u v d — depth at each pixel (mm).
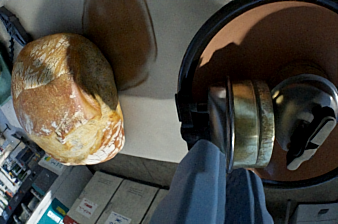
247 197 53
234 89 93
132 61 193
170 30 156
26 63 163
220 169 57
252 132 84
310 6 58
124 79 213
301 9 66
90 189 2134
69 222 1777
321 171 110
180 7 138
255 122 83
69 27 195
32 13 201
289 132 97
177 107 107
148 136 264
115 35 179
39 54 159
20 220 1779
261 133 83
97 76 188
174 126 231
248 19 84
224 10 73
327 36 74
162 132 247
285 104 91
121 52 191
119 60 199
